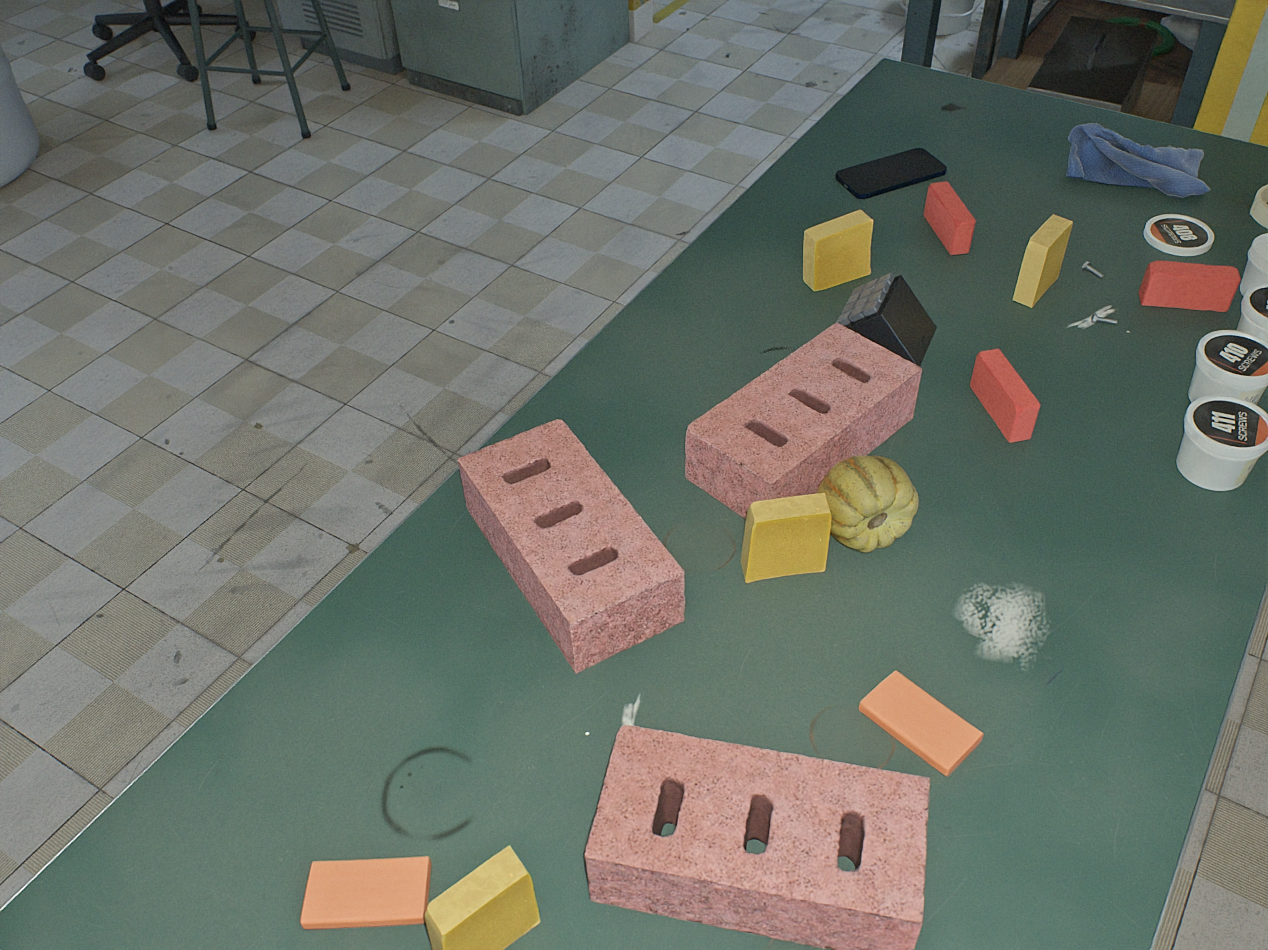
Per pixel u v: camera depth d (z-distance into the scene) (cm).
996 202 156.3
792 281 144.7
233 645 206.8
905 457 121.8
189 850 92.1
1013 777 94.8
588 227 300.2
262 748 98.6
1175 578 109.2
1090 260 146.2
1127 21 323.9
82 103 357.3
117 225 307.0
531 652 105.0
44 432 248.9
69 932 87.6
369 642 106.3
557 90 352.5
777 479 109.9
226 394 256.3
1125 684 100.9
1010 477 119.2
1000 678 101.7
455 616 108.2
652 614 103.7
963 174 161.7
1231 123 175.3
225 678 201.7
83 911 88.7
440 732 99.3
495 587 110.6
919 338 133.6
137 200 315.7
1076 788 93.9
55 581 218.6
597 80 359.0
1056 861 89.5
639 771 88.0
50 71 373.8
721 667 103.3
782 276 145.5
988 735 97.6
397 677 103.5
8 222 309.5
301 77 365.9
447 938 78.8
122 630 209.9
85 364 265.2
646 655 104.5
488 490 109.9
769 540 106.4
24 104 325.3
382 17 348.9
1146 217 152.8
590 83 357.7
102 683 201.6
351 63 372.0
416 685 102.8
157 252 297.3
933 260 147.1
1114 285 142.3
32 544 225.6
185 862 91.4
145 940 87.0
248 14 401.4
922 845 83.1
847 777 87.2
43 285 288.1
